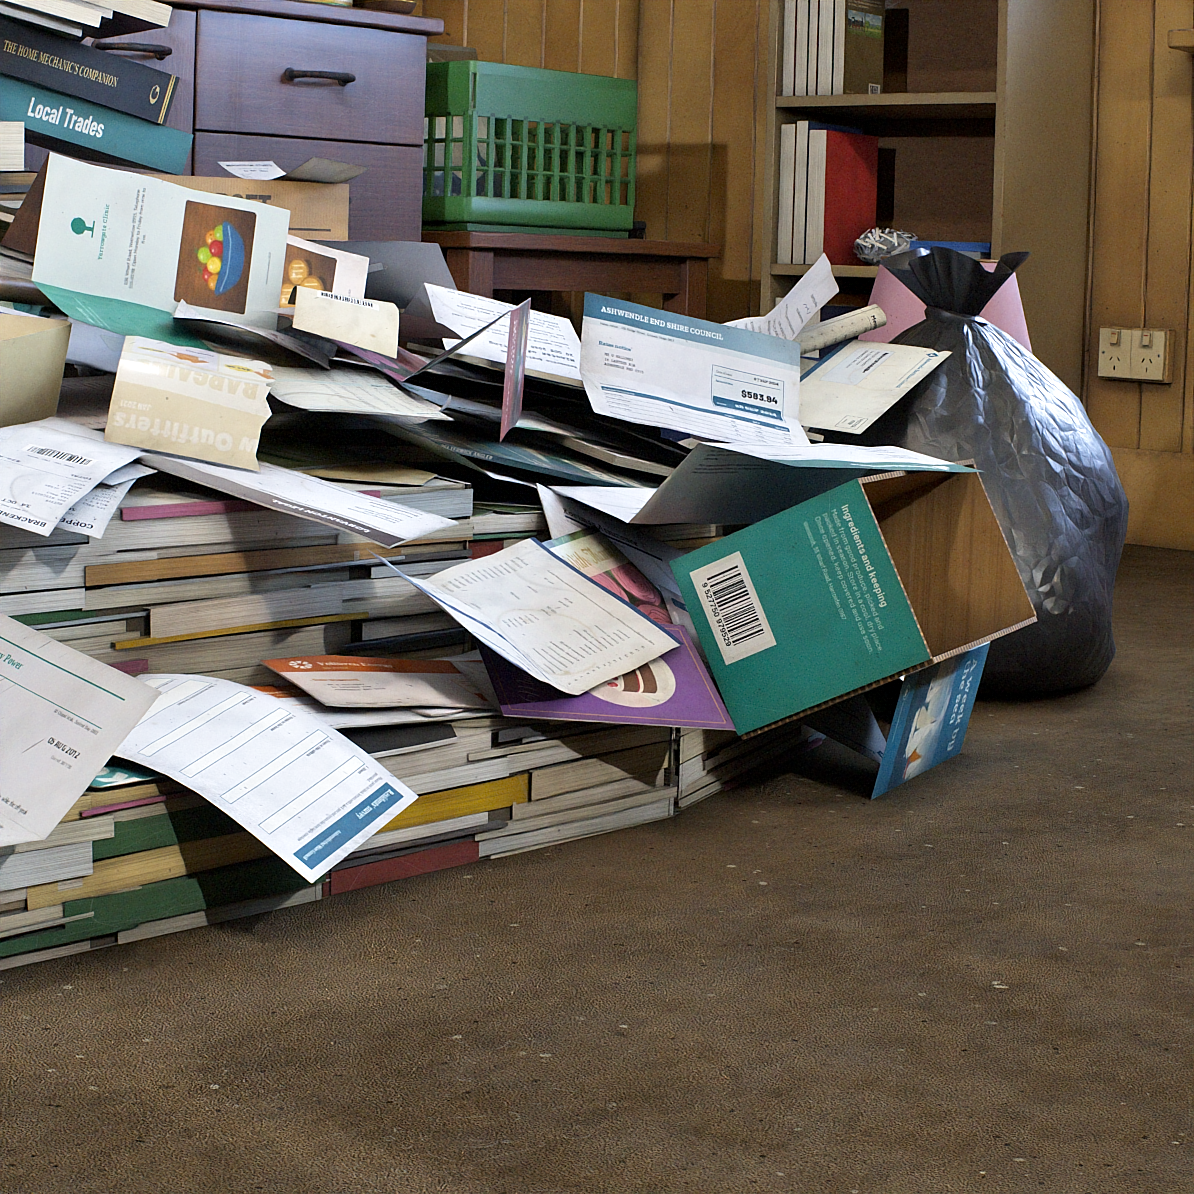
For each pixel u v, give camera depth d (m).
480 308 2.111
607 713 1.550
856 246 3.702
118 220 1.720
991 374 2.194
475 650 1.688
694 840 1.593
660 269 3.672
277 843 1.289
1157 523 3.562
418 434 1.766
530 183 3.721
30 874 1.237
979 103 3.406
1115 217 3.576
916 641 1.600
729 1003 1.229
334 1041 1.145
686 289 3.706
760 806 1.703
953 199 3.743
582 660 1.587
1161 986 1.271
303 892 1.397
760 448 1.698
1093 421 3.636
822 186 3.622
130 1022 1.159
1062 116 3.502
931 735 1.826
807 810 1.694
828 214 3.634
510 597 1.629
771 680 1.653
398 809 1.389
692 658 1.638
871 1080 1.111
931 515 1.855
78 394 1.748
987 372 2.195
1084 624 2.127
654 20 4.152
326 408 1.582
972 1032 1.187
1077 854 1.576
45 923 1.247
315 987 1.233
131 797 1.288
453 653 1.692
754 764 1.813
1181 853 1.583
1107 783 1.811
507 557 1.672
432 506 1.657
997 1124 1.052
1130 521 3.594
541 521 1.793
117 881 1.288
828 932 1.371
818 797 1.738
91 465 1.449
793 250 3.671
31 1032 1.134
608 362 1.998
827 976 1.282
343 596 1.599
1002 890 1.477
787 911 1.416
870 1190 0.970
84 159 2.662
